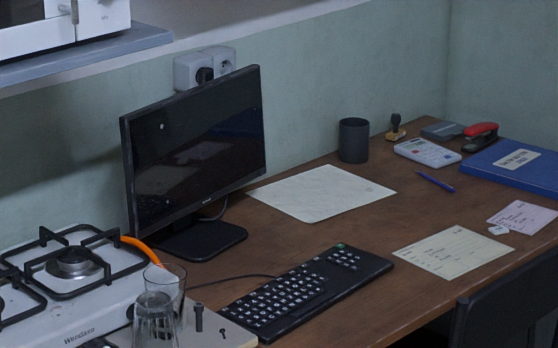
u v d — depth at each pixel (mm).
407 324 1933
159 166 2122
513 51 2837
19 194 2130
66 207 2215
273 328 1906
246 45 2465
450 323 2509
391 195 2473
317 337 1901
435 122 2924
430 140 2796
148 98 2302
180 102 2150
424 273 2110
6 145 2085
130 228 2101
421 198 2451
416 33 2884
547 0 2728
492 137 2770
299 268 2118
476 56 2932
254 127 2346
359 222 2343
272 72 2542
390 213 2380
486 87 2927
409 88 2914
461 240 2238
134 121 2054
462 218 2342
